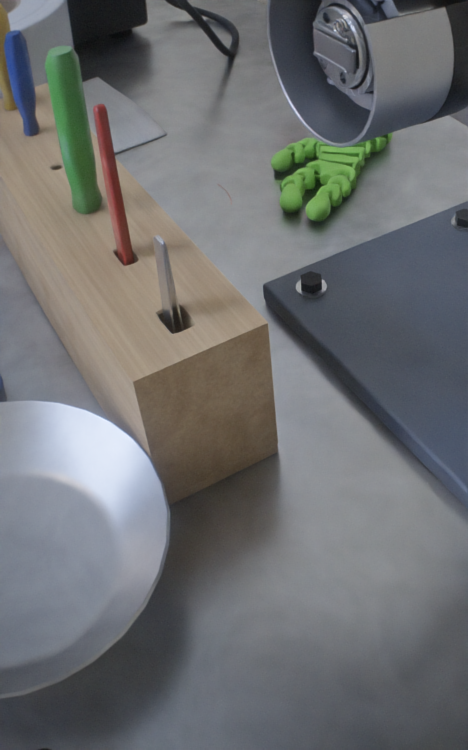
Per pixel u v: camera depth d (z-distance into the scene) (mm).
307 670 310
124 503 347
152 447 343
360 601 334
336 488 378
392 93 208
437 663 312
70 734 285
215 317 344
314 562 348
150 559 315
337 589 338
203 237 524
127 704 296
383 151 603
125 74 714
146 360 325
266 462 390
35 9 561
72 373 433
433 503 371
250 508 370
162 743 284
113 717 292
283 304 457
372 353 427
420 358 424
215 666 311
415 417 394
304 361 440
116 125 637
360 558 350
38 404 370
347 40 215
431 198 556
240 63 724
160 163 594
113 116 649
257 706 298
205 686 304
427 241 499
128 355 327
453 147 608
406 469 386
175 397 335
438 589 338
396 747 285
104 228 393
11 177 432
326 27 221
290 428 405
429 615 328
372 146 600
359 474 384
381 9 214
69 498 357
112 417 394
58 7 565
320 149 581
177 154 603
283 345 449
